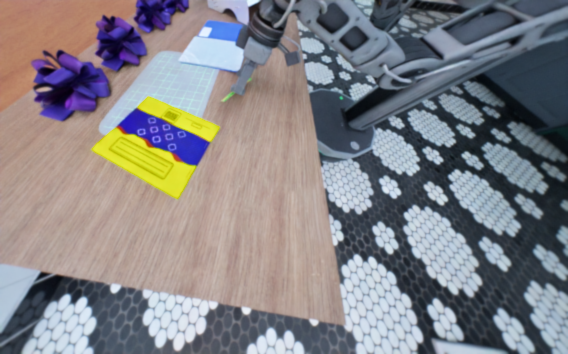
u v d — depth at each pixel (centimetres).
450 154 109.9
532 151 115.6
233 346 57.1
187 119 31.3
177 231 21.3
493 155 111.5
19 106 31.7
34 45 33.9
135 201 23.1
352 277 69.8
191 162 26.3
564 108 114.6
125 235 20.8
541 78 125.3
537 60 127.6
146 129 29.5
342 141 83.7
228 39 51.3
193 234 21.3
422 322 63.2
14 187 23.3
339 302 18.3
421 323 63.0
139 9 46.7
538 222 87.5
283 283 19.0
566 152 114.8
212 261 19.8
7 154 26.0
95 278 18.3
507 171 104.8
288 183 25.9
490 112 137.3
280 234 21.8
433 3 275.0
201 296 18.0
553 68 120.8
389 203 88.8
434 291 68.7
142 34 50.5
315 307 18.0
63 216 21.6
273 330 59.8
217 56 44.1
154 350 55.6
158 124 30.3
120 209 22.4
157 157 26.5
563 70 116.8
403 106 62.8
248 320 60.8
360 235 79.1
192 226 21.8
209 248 20.5
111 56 37.1
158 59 43.0
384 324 62.3
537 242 81.8
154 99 33.9
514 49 21.7
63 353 54.2
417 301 66.6
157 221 21.9
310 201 24.5
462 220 85.8
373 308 64.6
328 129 87.7
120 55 38.5
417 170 101.5
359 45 24.7
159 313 60.6
